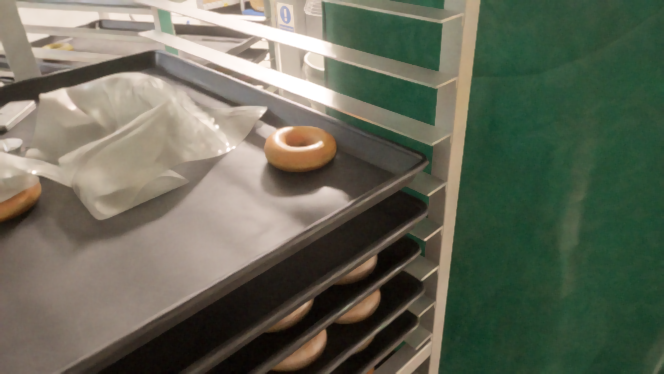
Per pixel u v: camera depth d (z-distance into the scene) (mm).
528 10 627
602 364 887
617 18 602
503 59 665
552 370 912
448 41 494
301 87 665
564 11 615
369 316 629
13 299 424
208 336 463
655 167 687
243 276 408
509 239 802
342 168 596
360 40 716
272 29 685
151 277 442
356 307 619
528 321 868
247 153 637
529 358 908
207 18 754
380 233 587
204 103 786
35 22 3045
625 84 640
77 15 3193
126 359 443
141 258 465
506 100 692
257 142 663
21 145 624
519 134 711
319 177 580
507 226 791
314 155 576
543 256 794
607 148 688
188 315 395
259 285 519
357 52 582
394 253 645
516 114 697
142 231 501
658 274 760
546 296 830
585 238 766
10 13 785
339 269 493
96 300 420
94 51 1499
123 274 447
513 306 865
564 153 701
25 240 495
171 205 540
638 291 789
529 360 911
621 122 667
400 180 519
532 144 712
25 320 403
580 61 636
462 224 818
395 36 703
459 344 961
